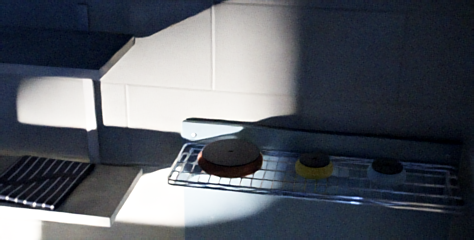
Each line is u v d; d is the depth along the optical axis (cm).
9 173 161.1
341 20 145.0
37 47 144.3
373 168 143.9
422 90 148.0
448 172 151.1
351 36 146.0
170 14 151.2
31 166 164.3
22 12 157.3
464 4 139.3
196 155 162.1
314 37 147.5
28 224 181.6
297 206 162.8
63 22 156.5
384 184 142.2
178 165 166.3
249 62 152.4
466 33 141.5
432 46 143.9
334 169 157.2
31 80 164.1
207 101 158.0
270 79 153.1
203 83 156.5
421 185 154.9
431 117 150.1
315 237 165.3
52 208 149.0
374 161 146.5
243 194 164.1
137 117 162.9
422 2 140.6
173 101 159.6
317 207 161.9
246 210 165.7
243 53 151.8
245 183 162.8
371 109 151.8
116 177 162.0
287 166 150.6
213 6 148.8
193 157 161.8
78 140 168.4
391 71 147.5
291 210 163.5
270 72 152.5
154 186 169.8
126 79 159.5
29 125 169.2
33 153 172.4
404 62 146.3
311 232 165.0
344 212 161.2
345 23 145.1
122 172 164.2
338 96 151.9
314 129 156.1
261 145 158.0
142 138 165.0
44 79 163.3
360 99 151.3
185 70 156.0
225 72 154.3
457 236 160.7
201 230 170.3
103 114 164.3
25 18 157.8
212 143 153.7
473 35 141.5
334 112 153.6
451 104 148.1
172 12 151.0
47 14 156.4
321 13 145.2
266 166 150.6
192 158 160.8
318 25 146.3
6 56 139.1
